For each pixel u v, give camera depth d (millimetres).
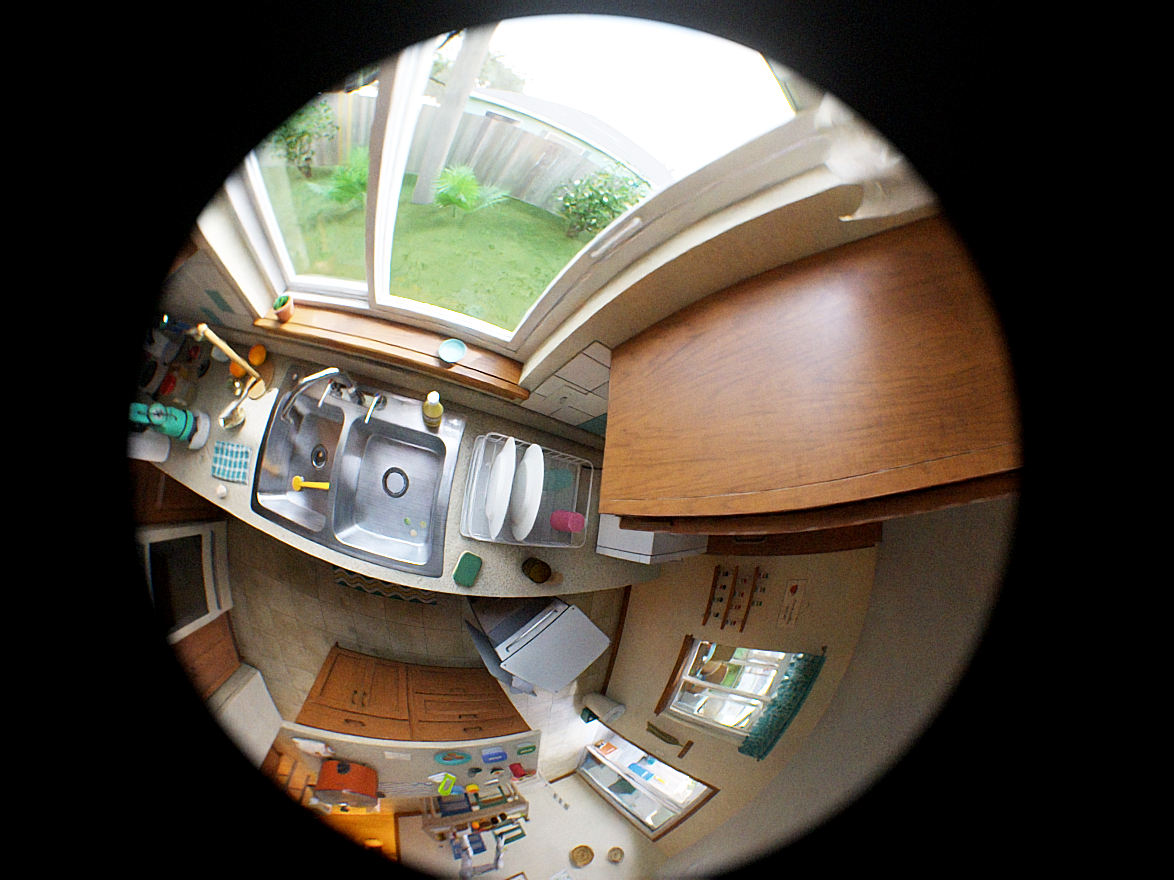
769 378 155
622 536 785
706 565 1551
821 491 99
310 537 278
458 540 602
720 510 182
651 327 320
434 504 648
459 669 950
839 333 74
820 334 95
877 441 51
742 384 183
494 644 756
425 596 1108
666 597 1740
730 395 195
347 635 571
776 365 148
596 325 350
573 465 886
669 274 217
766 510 142
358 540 436
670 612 1636
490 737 376
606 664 1843
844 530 366
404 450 683
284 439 277
